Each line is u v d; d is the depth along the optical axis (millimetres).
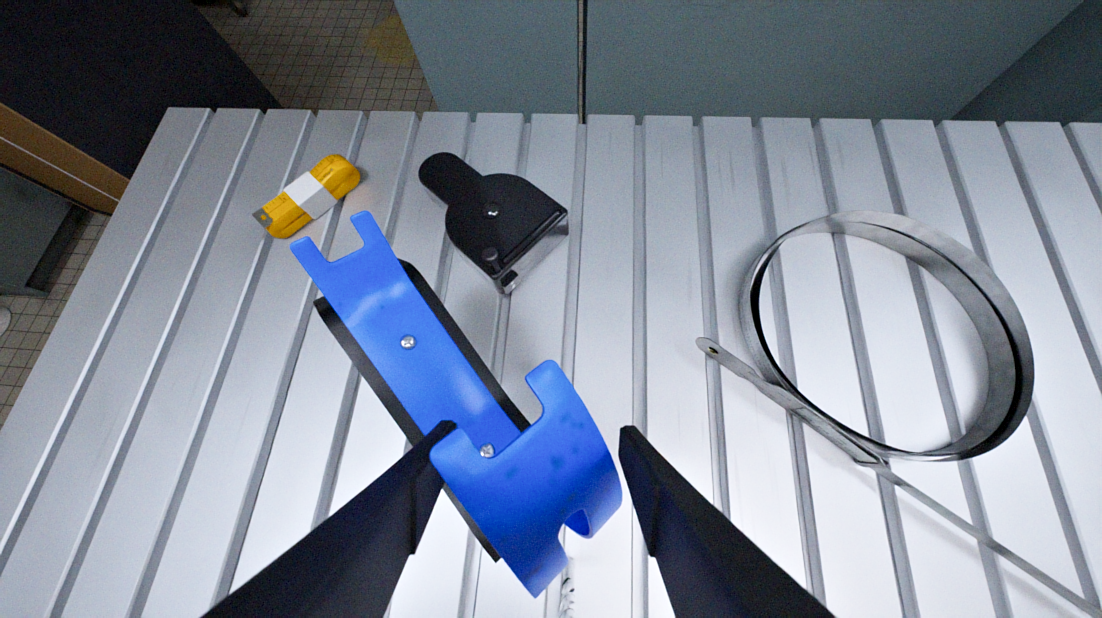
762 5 407
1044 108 651
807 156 343
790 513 252
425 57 438
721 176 340
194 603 249
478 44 418
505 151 359
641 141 371
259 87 1023
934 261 294
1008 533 243
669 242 320
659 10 395
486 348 297
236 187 358
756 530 249
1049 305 290
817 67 492
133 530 265
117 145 781
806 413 257
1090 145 334
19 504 273
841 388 276
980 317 282
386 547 64
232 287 323
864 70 508
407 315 190
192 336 310
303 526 261
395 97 1375
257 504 267
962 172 331
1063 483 251
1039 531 243
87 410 294
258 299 319
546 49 417
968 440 254
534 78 451
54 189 1107
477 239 294
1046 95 650
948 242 279
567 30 396
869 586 237
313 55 1464
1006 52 518
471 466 84
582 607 239
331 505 265
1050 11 469
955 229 314
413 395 183
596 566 246
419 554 253
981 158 335
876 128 358
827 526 248
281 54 1473
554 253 321
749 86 503
